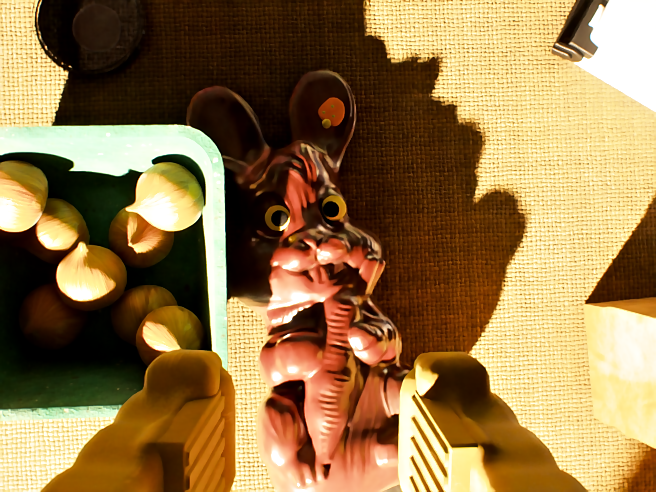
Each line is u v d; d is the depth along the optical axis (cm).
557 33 39.0
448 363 16.7
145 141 31.6
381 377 33.3
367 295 33.8
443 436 14.7
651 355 32.5
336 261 33.5
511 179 38.8
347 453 32.2
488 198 38.7
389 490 37.9
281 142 38.0
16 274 35.8
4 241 34.8
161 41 37.6
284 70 38.0
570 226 38.9
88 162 34.1
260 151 35.9
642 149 39.3
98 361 35.8
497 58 38.8
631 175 39.2
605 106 39.2
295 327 33.5
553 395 38.8
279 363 32.5
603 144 39.1
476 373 16.6
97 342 37.0
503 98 38.8
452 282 38.5
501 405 16.6
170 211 32.7
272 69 38.0
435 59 38.6
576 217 39.0
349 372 32.3
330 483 31.9
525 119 38.9
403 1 38.5
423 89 38.5
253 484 37.6
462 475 14.3
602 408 37.7
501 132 38.8
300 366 32.1
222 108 36.4
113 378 33.6
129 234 34.2
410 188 38.4
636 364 34.1
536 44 39.0
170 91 37.6
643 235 39.2
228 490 17.5
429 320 38.4
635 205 39.2
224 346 31.1
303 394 33.3
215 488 16.7
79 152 32.7
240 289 33.4
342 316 32.7
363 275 33.6
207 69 37.8
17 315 35.8
